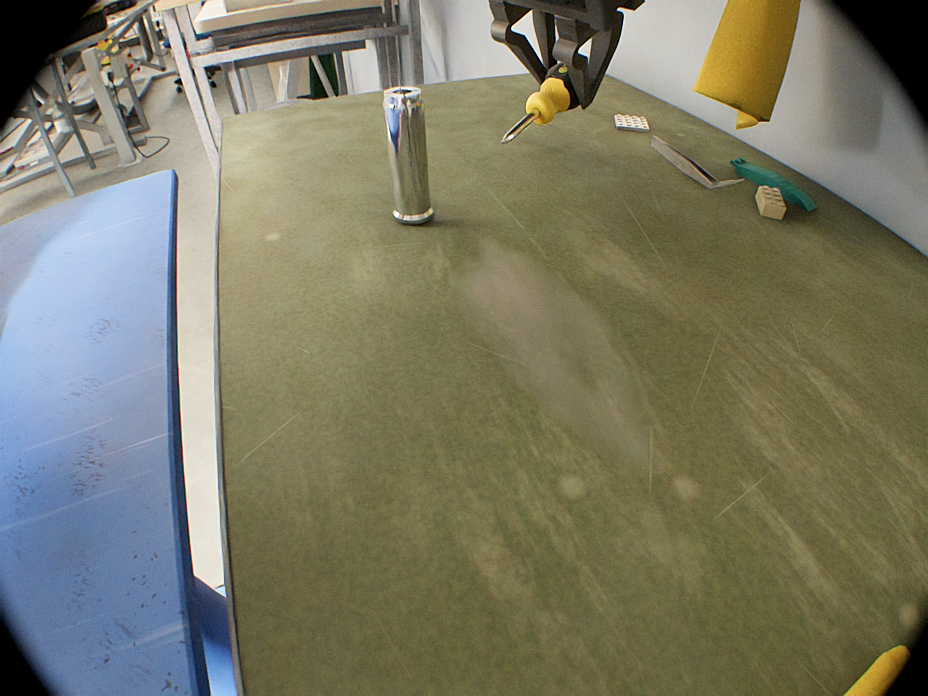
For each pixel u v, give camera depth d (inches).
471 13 34.76
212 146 40.24
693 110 18.69
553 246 11.41
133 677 4.80
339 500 6.83
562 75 13.52
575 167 14.57
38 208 92.27
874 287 10.45
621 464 7.22
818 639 5.32
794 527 6.41
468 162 14.82
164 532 6.09
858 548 6.12
